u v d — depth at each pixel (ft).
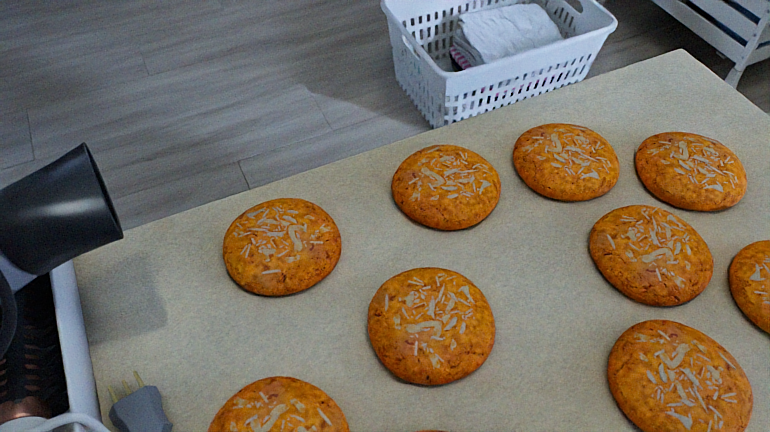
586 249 1.743
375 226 1.791
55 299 1.408
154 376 1.493
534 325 1.588
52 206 1.244
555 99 2.155
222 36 5.144
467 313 1.531
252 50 5.025
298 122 4.479
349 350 1.540
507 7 4.731
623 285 1.626
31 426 1.252
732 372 1.441
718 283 1.674
